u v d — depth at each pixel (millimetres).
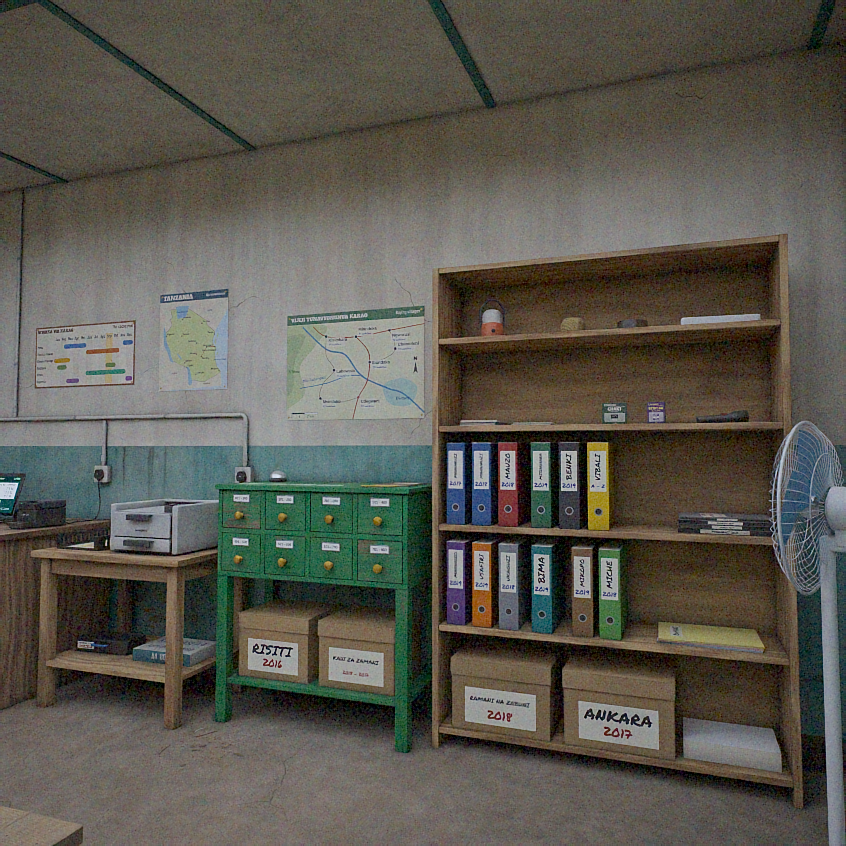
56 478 3752
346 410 3152
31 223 3907
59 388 3775
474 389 2935
